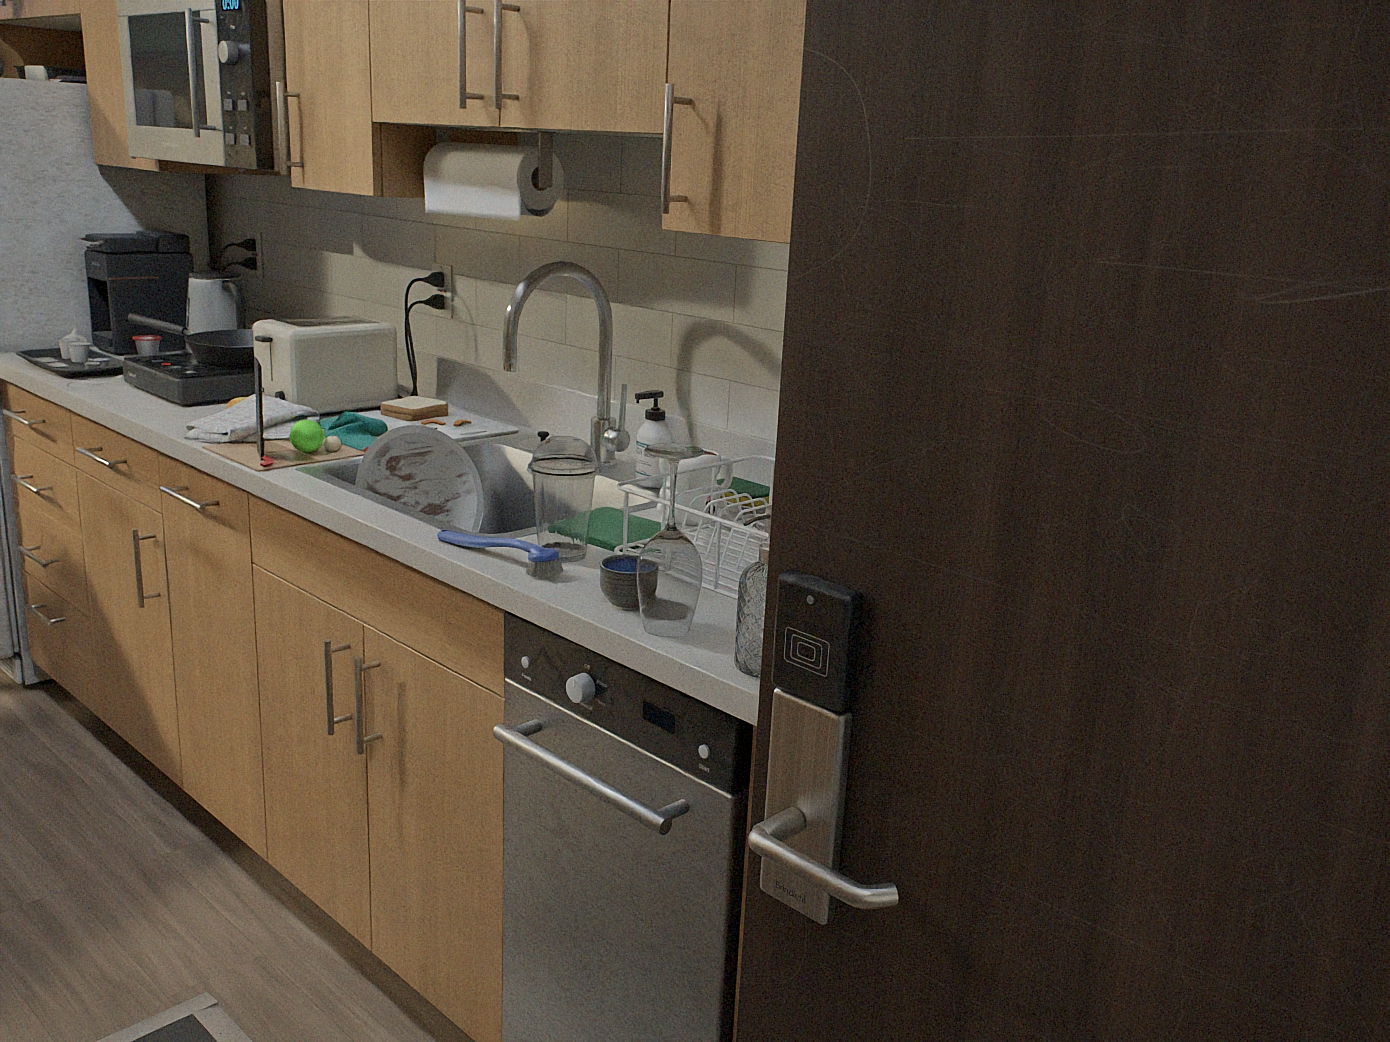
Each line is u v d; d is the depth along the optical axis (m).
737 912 1.509
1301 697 0.733
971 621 0.887
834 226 0.913
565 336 2.465
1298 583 0.723
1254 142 0.700
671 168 1.735
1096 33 0.752
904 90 0.852
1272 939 0.771
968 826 0.919
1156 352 0.759
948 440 0.875
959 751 0.913
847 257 0.909
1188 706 0.783
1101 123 0.759
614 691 1.567
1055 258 0.795
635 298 2.305
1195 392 0.746
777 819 0.996
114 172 3.188
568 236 2.408
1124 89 0.746
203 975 2.266
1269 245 0.703
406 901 2.070
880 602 0.942
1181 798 0.797
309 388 2.528
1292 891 0.757
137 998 2.199
